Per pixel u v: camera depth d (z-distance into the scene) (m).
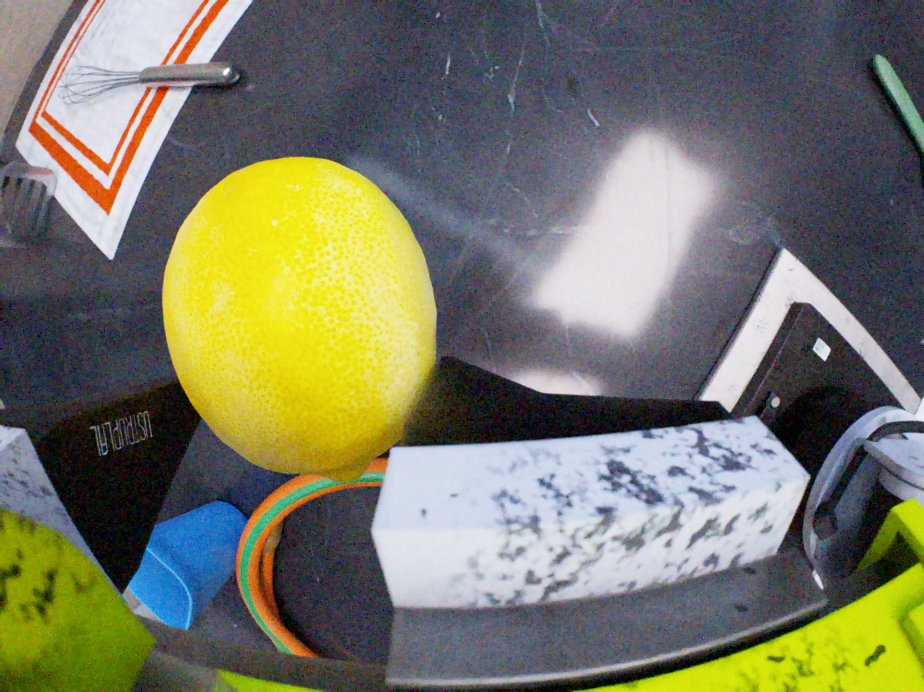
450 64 0.248
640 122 0.235
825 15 0.193
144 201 0.293
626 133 0.237
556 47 0.237
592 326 0.252
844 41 0.194
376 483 0.259
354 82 0.258
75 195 0.308
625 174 0.240
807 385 0.211
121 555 0.061
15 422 0.051
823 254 0.222
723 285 0.237
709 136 0.228
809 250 0.224
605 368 0.253
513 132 0.247
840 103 0.205
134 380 0.310
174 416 0.088
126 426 0.071
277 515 0.257
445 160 0.255
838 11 0.189
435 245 0.261
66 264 0.317
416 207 0.261
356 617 0.298
